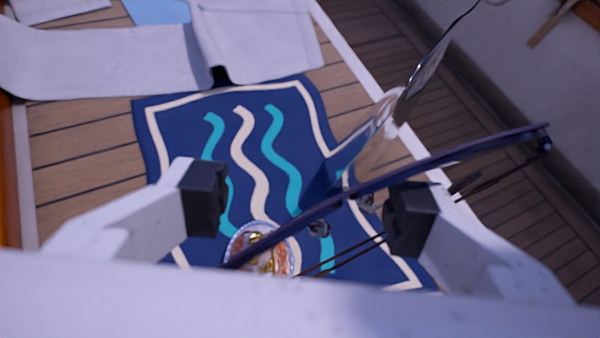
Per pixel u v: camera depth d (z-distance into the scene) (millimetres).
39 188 364
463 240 74
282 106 474
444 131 1303
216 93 469
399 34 1593
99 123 418
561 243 1111
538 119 1227
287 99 482
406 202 83
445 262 80
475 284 73
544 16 1101
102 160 392
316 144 447
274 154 430
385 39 1558
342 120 478
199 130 432
